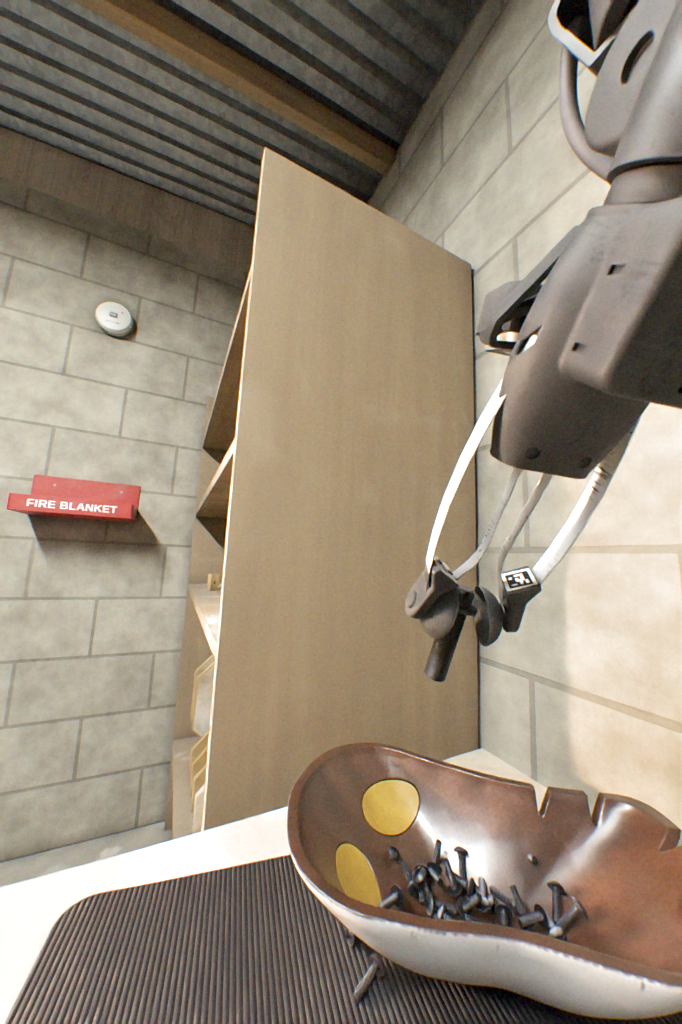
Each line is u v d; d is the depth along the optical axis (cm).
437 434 63.9
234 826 31.9
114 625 122.7
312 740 46.9
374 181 146.4
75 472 122.5
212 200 153.7
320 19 99.3
